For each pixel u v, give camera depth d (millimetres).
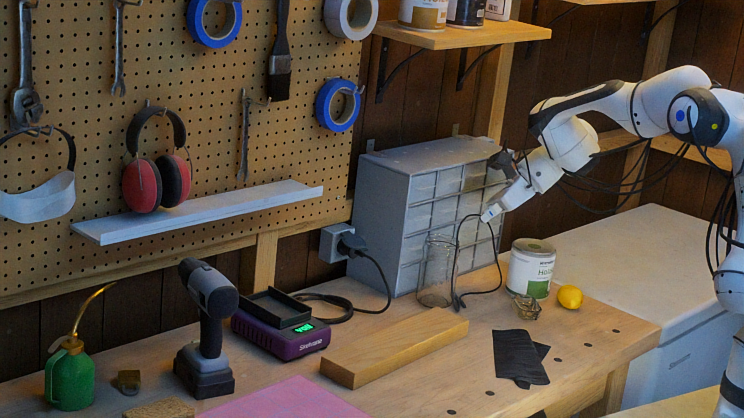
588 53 3166
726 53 3297
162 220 1910
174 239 2075
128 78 1884
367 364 2033
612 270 2843
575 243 3013
